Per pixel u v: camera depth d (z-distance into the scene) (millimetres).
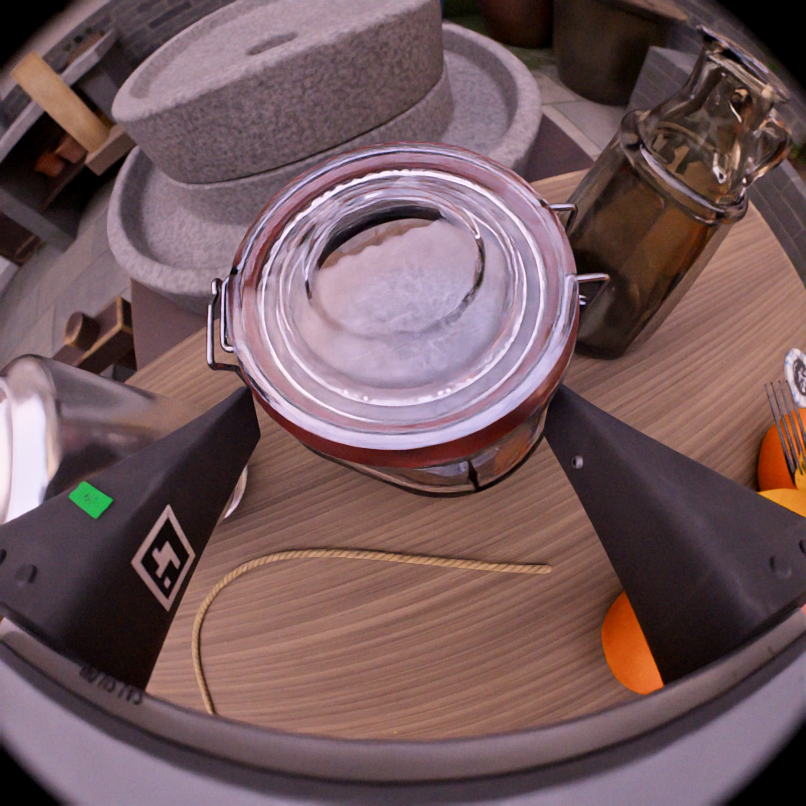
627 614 103
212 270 219
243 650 147
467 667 133
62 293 1223
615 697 117
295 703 138
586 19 614
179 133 160
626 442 62
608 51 701
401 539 148
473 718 127
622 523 58
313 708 137
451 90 255
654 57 530
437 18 155
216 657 147
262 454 163
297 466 160
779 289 138
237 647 147
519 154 207
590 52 754
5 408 64
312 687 139
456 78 276
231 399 87
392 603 143
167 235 281
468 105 264
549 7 818
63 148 862
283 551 154
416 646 138
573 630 130
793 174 376
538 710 123
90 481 51
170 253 274
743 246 147
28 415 56
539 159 287
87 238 1269
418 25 143
